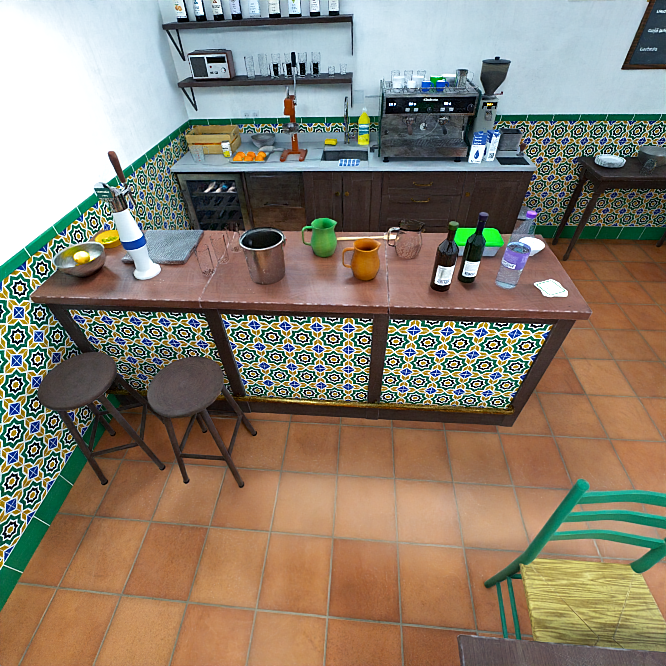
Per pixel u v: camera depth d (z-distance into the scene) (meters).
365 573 1.580
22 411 1.600
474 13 2.437
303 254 1.759
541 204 3.296
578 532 1.089
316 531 1.709
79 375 1.597
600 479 1.834
